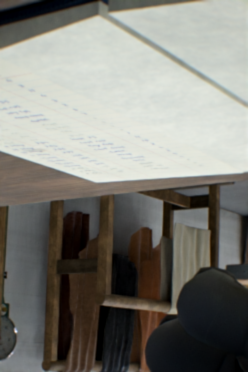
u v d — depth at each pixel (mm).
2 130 449
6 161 577
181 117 411
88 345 4230
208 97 384
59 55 330
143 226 5058
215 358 159
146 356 165
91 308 4221
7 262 4100
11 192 692
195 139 448
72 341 4126
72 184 649
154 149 472
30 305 4222
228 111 404
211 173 527
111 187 655
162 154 483
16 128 443
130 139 452
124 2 289
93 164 524
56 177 625
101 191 673
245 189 5128
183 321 149
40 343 4270
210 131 435
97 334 4462
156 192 4606
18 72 346
